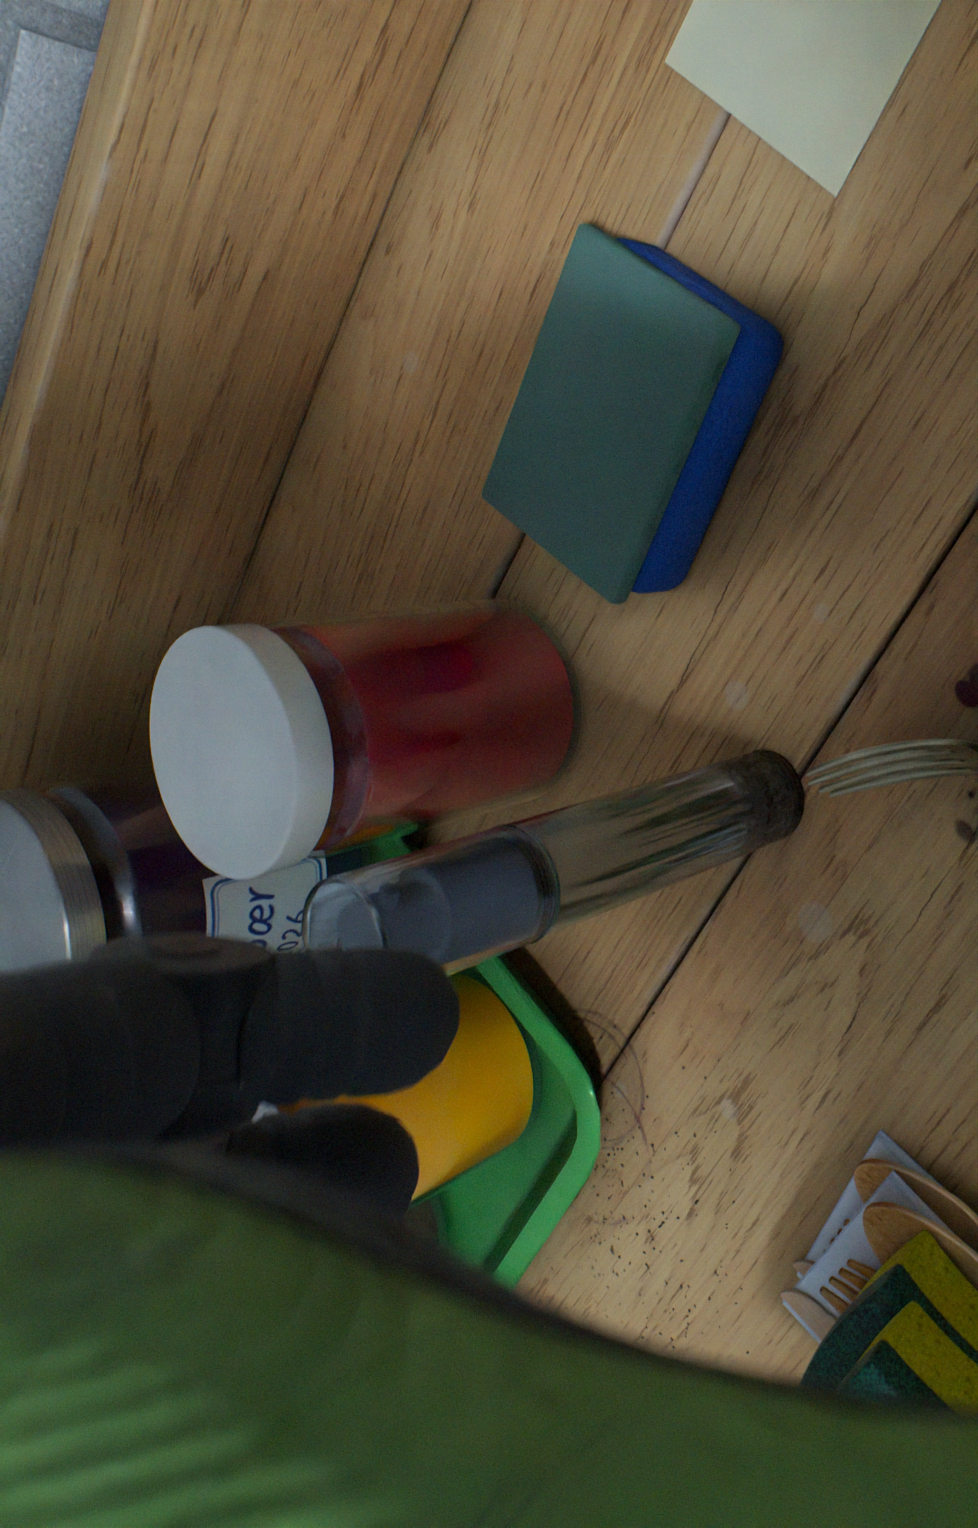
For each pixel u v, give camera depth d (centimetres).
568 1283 46.8
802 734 39.0
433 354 45.2
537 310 42.5
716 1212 42.8
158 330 41.7
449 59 43.4
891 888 38.0
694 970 42.2
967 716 36.1
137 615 48.9
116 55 36.0
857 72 35.6
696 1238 43.4
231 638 34.6
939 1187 37.2
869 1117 39.3
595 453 37.4
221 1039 10.0
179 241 40.3
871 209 35.9
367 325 46.7
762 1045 41.1
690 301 35.1
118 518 45.3
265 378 46.3
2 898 40.6
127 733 52.4
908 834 37.5
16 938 40.4
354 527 48.2
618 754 42.8
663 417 36.0
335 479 48.5
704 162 38.8
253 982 10.3
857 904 38.7
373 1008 10.9
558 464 38.1
